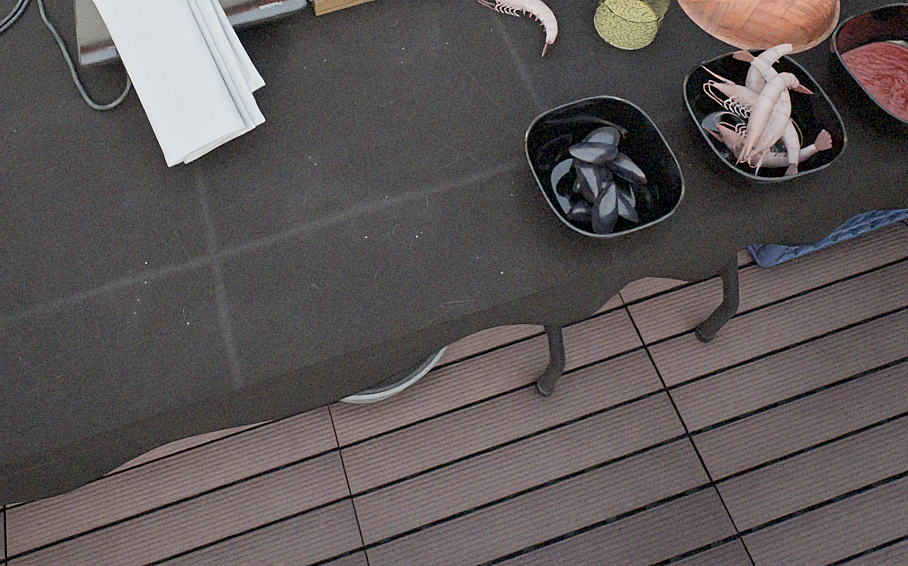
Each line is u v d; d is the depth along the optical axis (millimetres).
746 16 994
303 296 870
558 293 886
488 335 1551
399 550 1358
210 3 976
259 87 979
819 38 1011
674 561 1322
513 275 867
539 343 1535
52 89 1054
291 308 864
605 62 1015
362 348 835
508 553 1345
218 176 962
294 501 1411
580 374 1498
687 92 931
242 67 981
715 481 1406
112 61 1025
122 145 997
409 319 848
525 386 1518
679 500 1370
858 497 1353
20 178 981
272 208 933
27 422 816
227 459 1458
